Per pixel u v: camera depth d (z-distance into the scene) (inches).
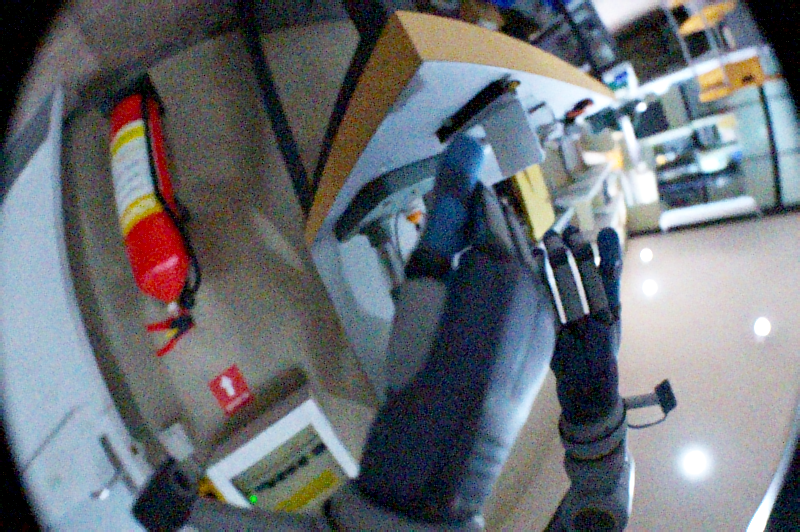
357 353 26.31
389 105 5.77
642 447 32.11
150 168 12.29
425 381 2.57
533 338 2.84
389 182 12.45
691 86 39.71
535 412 44.59
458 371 2.49
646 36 49.92
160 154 13.80
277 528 2.13
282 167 23.87
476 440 2.37
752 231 30.49
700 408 25.00
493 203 3.60
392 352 2.97
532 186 18.87
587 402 5.40
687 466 19.18
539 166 49.80
